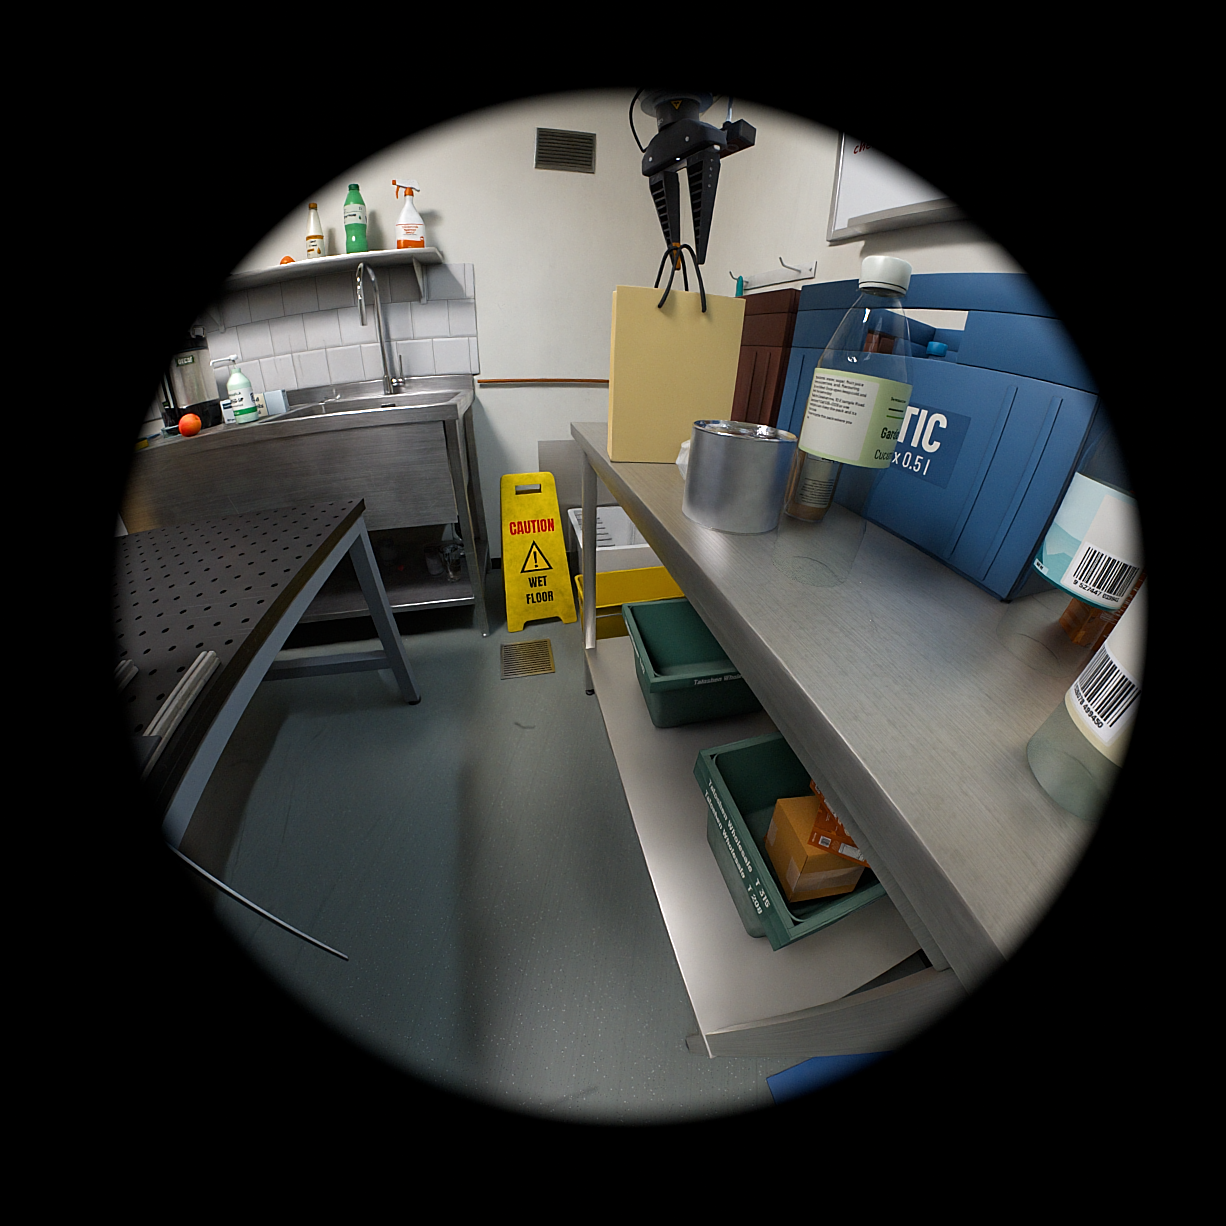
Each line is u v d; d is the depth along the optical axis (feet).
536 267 4.417
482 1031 1.863
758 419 1.990
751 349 1.940
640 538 6.546
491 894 2.621
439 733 3.823
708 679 2.757
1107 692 0.373
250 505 3.341
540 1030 1.911
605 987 2.163
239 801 2.852
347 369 4.422
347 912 2.331
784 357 1.747
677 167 1.266
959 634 0.809
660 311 1.538
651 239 4.526
